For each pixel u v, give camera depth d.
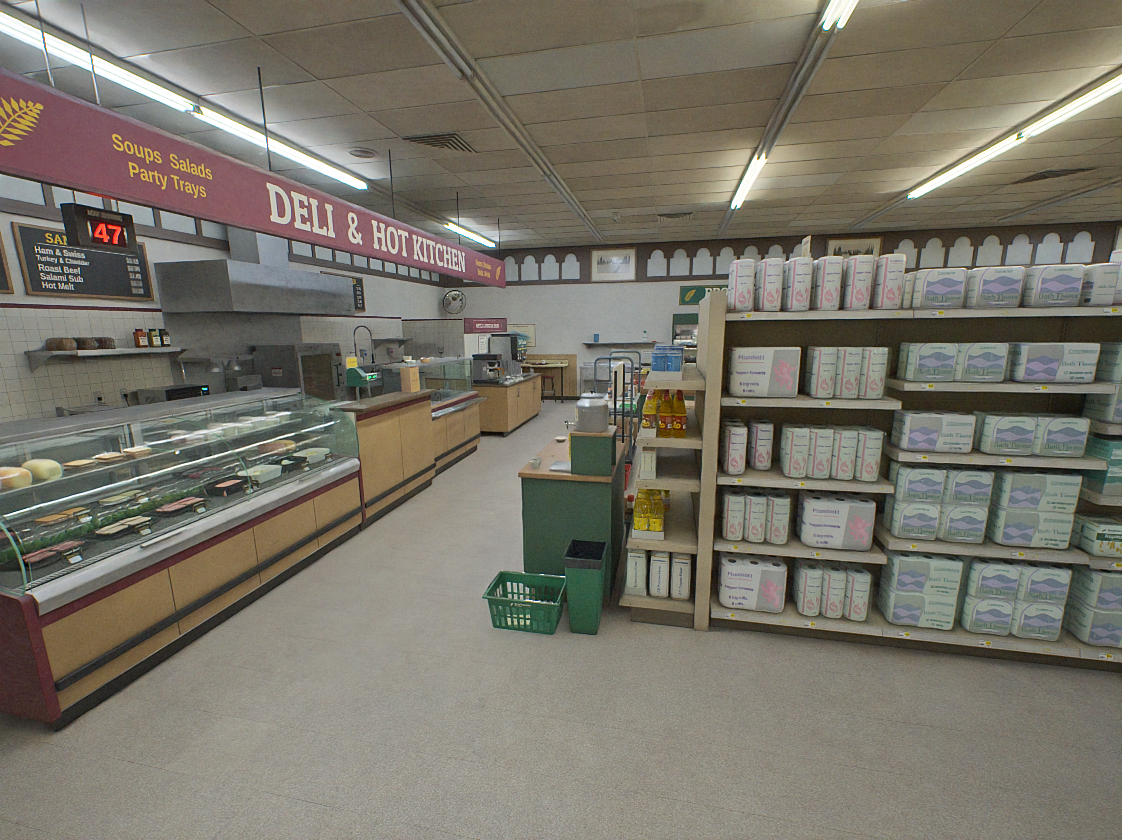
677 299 11.578
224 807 1.918
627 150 5.485
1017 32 3.337
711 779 2.014
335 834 1.810
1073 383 2.475
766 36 3.352
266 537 3.389
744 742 2.191
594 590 2.884
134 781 2.033
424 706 2.420
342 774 2.055
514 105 4.348
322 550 4.032
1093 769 2.041
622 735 2.236
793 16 3.130
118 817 1.883
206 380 6.232
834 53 3.570
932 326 2.856
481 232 10.070
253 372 6.933
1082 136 5.214
